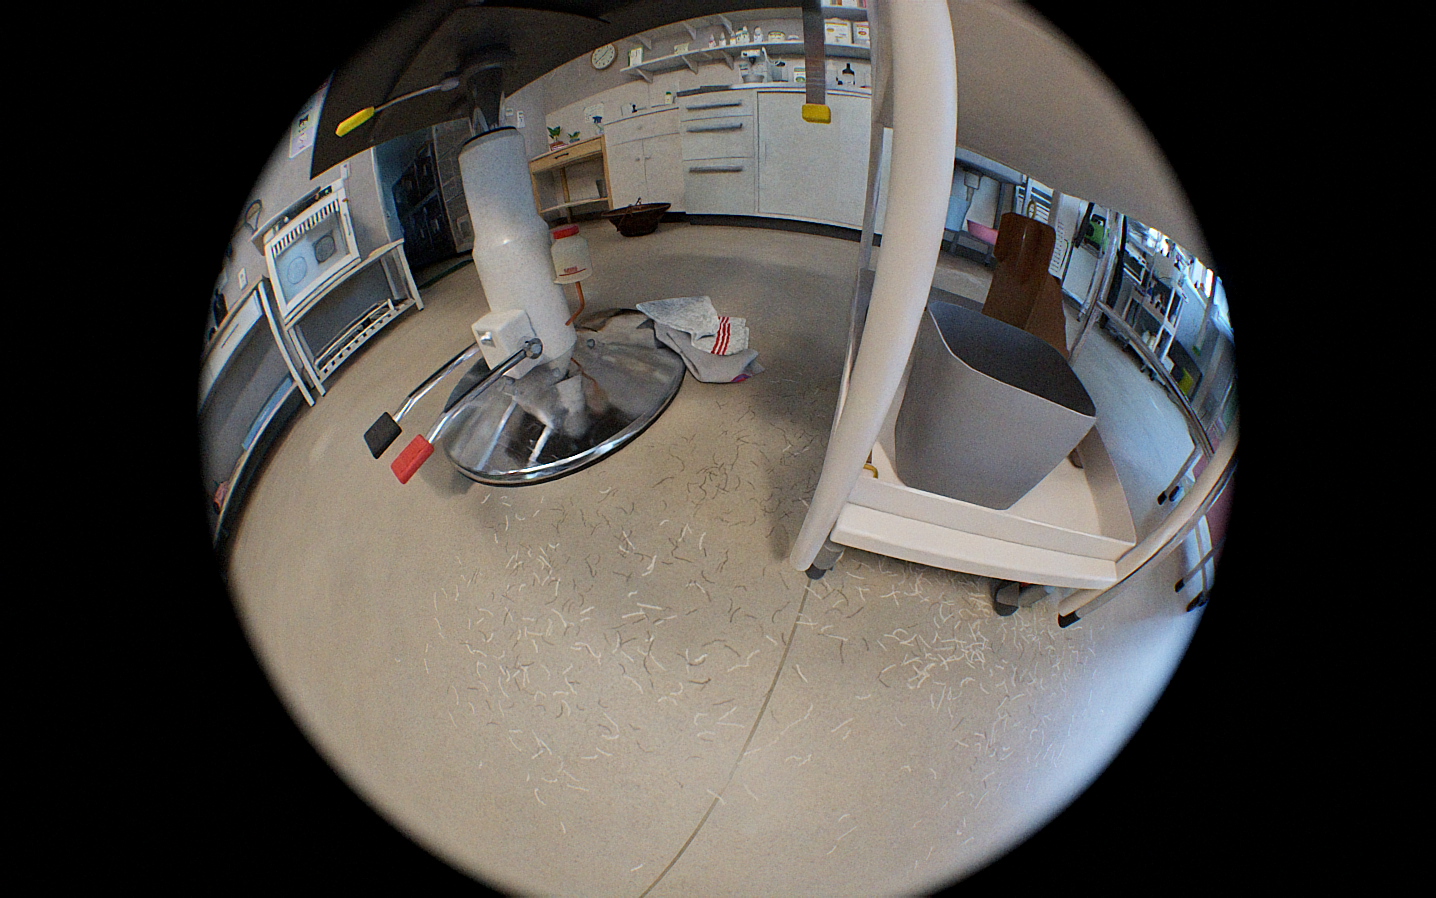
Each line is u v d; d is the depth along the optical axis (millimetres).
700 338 643
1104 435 415
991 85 57
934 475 180
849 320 518
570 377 518
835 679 237
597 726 203
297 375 545
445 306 1154
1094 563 109
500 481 406
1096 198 103
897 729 182
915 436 181
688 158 1380
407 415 556
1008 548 143
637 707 223
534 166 1780
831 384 562
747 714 219
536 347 424
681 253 1221
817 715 211
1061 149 74
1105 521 135
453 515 374
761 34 955
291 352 609
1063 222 858
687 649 271
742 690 238
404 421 541
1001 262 250
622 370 543
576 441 441
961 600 271
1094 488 165
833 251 1248
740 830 117
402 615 242
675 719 216
